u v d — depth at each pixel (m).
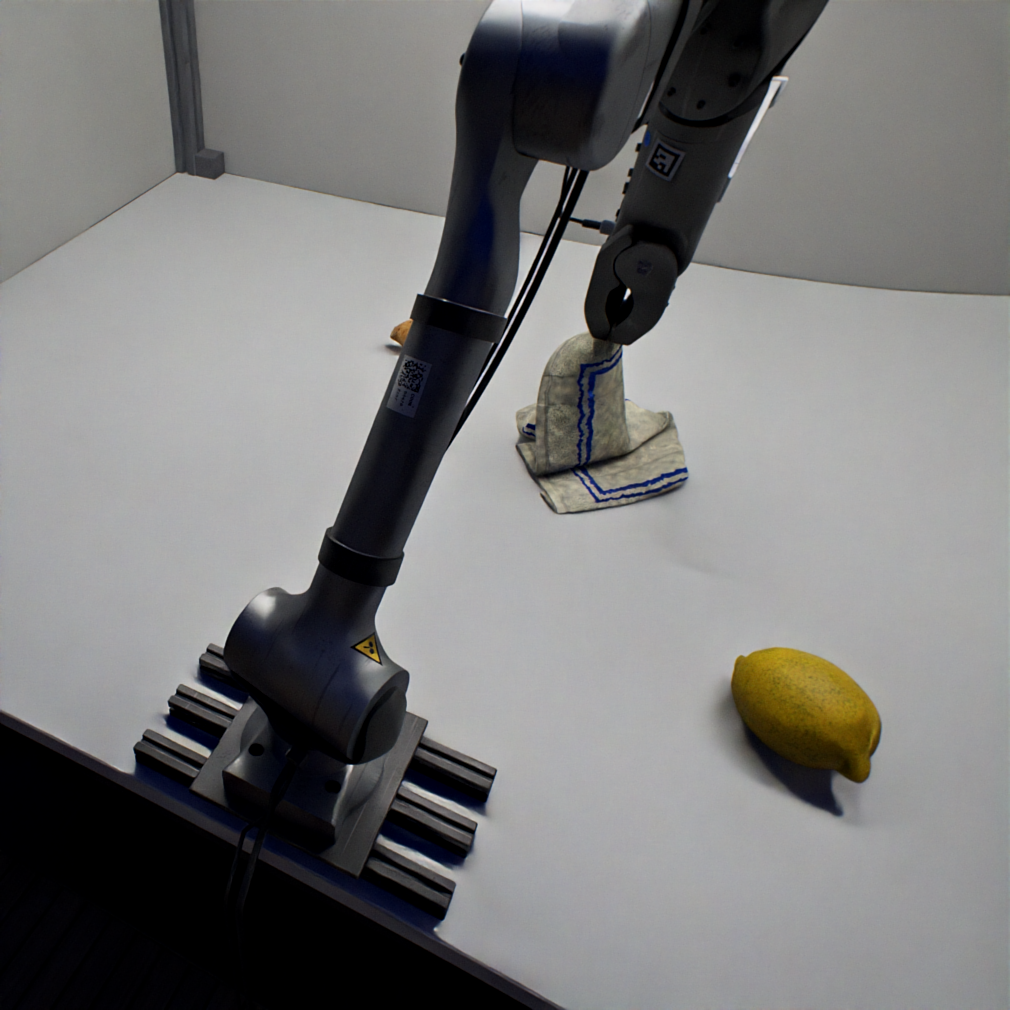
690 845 0.575
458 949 0.527
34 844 1.211
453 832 0.560
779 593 0.739
